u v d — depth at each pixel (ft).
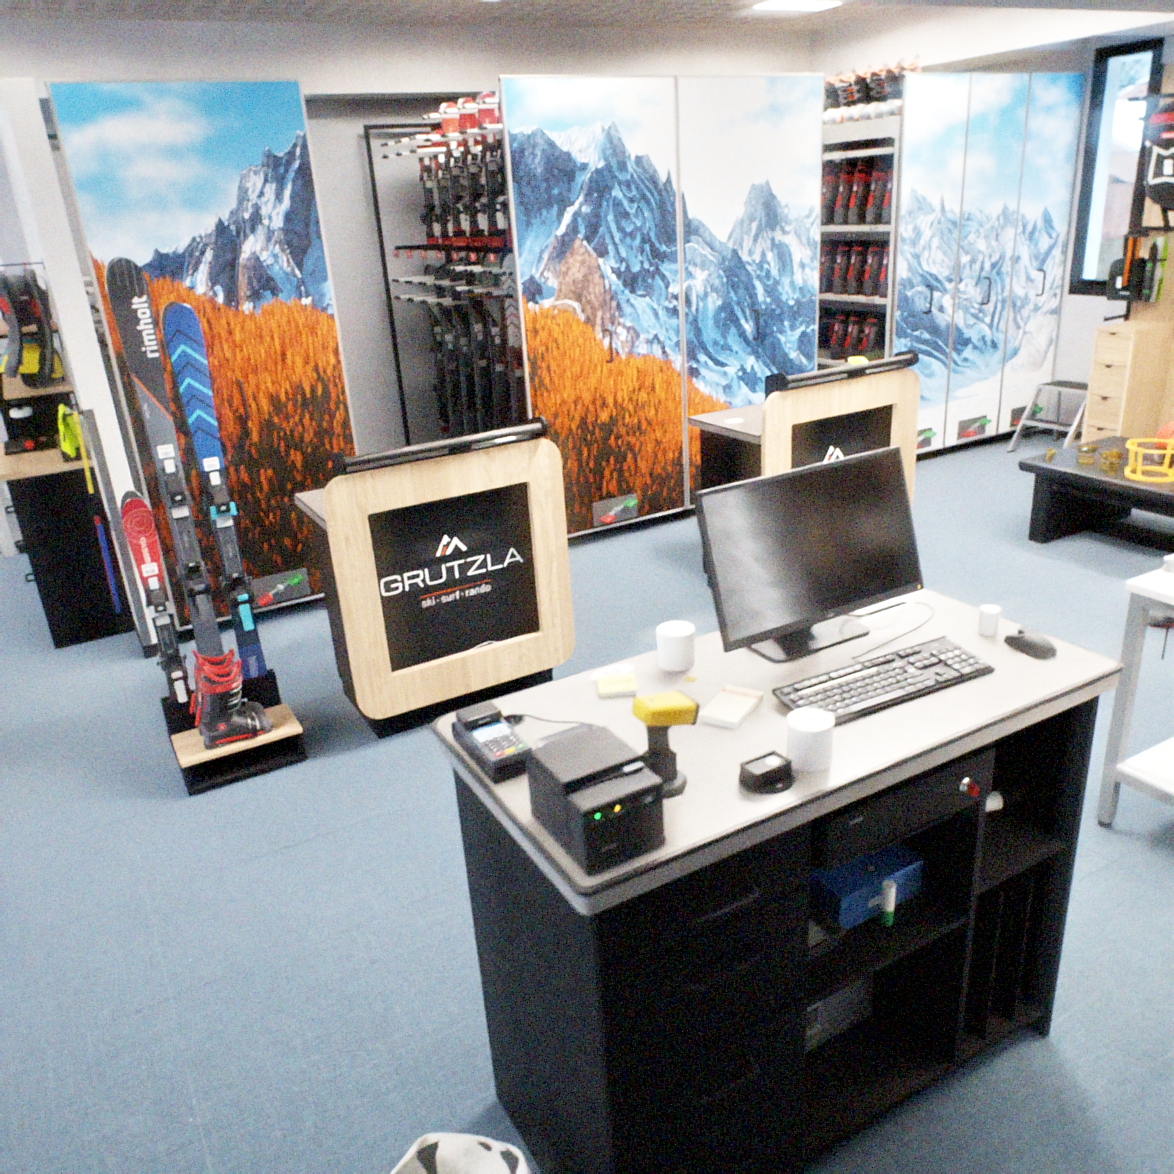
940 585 16.205
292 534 16.048
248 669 12.811
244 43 19.184
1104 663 6.470
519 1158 5.915
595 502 18.727
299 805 11.376
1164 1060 7.428
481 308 19.826
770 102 17.999
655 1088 5.470
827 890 6.568
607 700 6.432
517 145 15.949
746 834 5.131
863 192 21.330
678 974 5.256
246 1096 7.655
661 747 5.347
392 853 10.418
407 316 23.509
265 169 14.249
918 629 7.131
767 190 18.532
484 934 6.690
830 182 22.048
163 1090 7.758
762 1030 5.795
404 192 22.618
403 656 12.436
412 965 8.862
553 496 12.547
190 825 11.140
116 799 11.744
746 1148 6.078
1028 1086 7.293
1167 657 13.382
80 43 17.920
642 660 6.947
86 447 16.370
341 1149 7.169
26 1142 7.394
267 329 14.916
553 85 15.944
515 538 12.720
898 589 7.090
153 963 9.098
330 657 15.104
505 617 13.004
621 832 4.788
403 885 9.915
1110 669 6.393
